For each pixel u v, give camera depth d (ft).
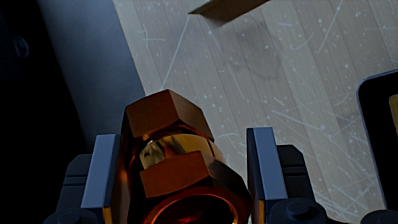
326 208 1.420
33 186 6.074
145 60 1.597
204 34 1.515
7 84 5.323
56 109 5.851
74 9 5.646
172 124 0.628
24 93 6.009
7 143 6.172
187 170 0.567
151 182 0.568
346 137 1.384
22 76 5.376
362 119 1.290
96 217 0.517
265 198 0.534
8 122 6.138
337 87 1.382
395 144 1.327
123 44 5.447
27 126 6.032
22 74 5.384
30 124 6.013
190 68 1.541
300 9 1.402
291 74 1.427
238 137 1.501
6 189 6.240
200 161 0.571
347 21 1.358
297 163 0.601
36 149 6.010
